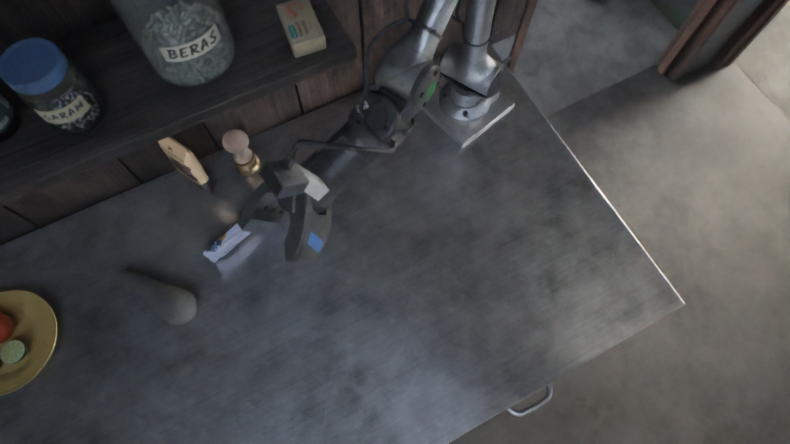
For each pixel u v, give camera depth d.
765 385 1.679
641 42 2.191
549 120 2.044
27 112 0.651
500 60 1.158
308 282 0.965
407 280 0.968
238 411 0.881
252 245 0.991
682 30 1.957
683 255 1.841
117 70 0.676
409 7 0.984
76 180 0.945
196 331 0.930
